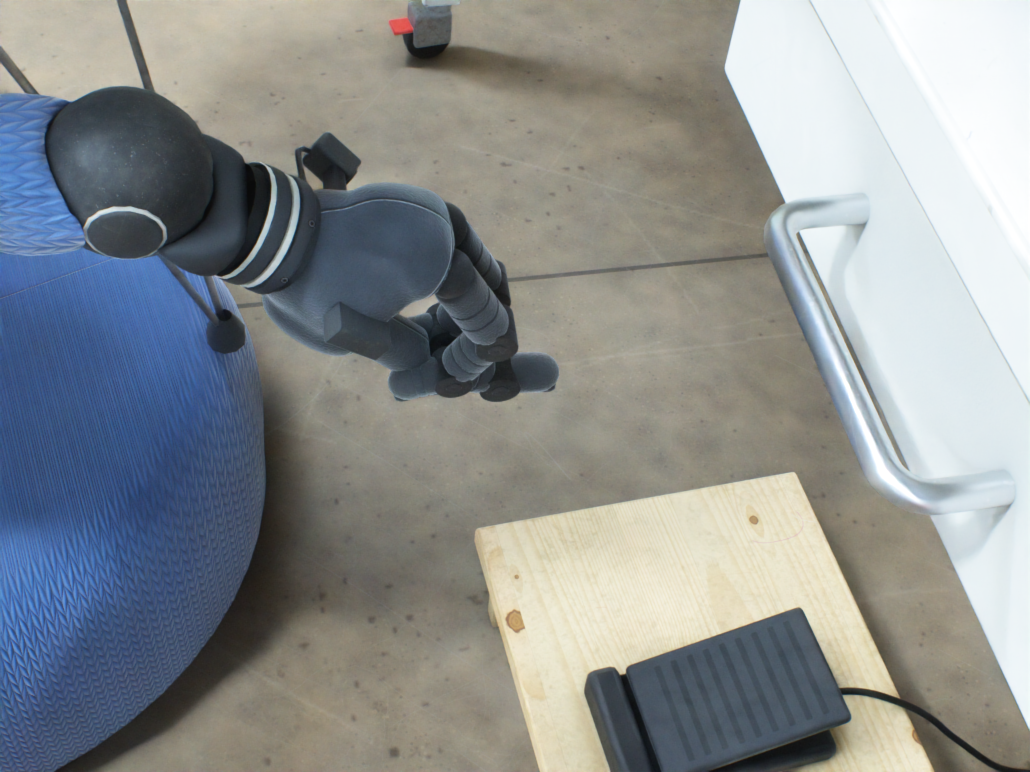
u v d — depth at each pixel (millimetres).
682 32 1599
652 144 1472
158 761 1003
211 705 1033
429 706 1047
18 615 880
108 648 939
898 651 1111
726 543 1053
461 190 1403
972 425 396
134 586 931
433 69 1520
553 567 1027
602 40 1577
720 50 1584
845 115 455
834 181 468
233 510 1023
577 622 999
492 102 1493
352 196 678
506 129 1468
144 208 606
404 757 1020
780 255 428
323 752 1017
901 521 1192
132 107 608
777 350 1303
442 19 1485
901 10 391
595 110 1499
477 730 1038
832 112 464
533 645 985
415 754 1022
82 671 927
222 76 1483
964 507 376
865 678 991
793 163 500
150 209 607
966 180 354
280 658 1062
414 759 1020
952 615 1137
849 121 452
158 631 968
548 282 1333
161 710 1027
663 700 928
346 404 1220
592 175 1434
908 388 432
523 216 1387
